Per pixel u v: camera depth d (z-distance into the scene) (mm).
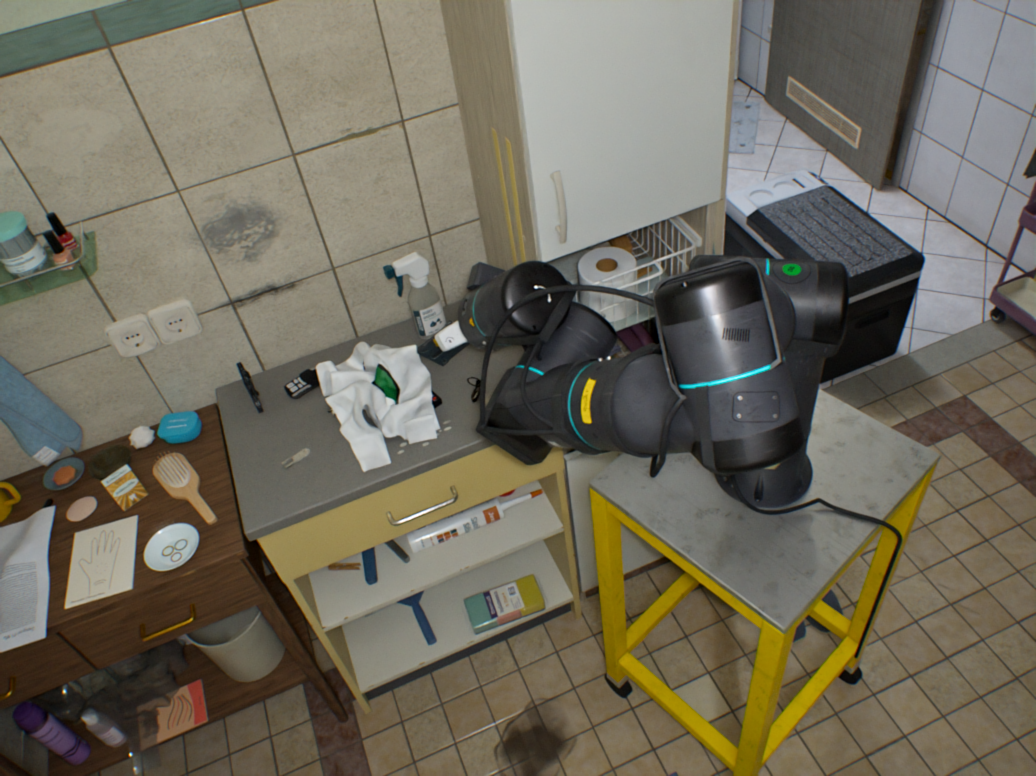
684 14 1157
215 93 1321
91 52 1218
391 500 1519
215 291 1547
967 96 2776
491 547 1814
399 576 1792
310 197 1499
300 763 1960
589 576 2060
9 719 1797
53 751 1742
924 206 3135
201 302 1551
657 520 1333
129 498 1524
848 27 3096
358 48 1361
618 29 1133
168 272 1487
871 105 3109
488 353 979
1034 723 1817
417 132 1497
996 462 2301
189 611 1487
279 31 1298
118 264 1442
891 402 2495
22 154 1270
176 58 1266
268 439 1557
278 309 1626
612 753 1886
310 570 1559
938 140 2964
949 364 2571
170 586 1423
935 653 1952
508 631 2092
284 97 1367
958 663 1929
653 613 1892
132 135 1314
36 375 1518
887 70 2965
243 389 1663
